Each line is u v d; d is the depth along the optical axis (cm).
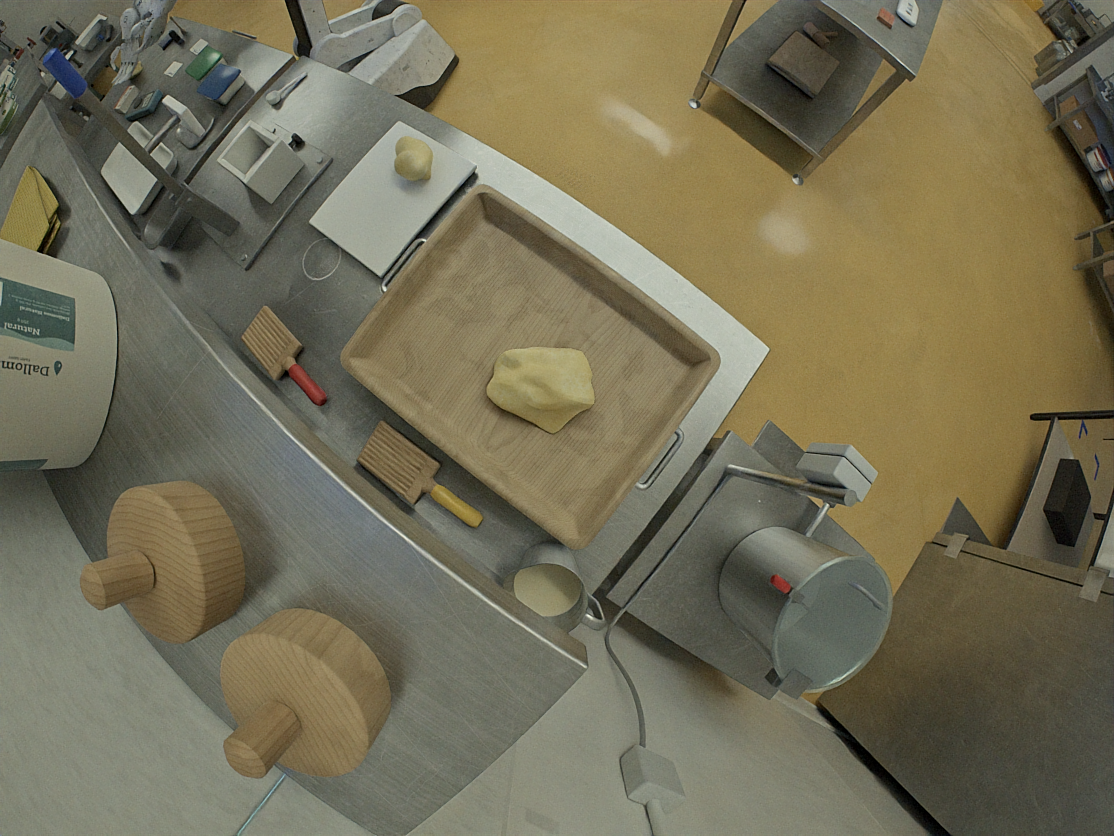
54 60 17.8
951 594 130.6
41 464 18.2
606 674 82.0
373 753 22.5
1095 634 53.3
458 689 22.7
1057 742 44.2
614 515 76.7
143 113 79.6
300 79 78.7
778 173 168.1
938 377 165.9
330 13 171.0
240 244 76.8
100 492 22.9
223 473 23.0
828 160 168.5
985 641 99.9
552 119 168.4
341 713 18.2
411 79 144.9
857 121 115.4
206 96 76.5
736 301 166.4
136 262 23.4
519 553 76.5
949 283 167.2
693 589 105.6
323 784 22.4
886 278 167.0
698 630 105.3
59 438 18.7
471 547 76.5
